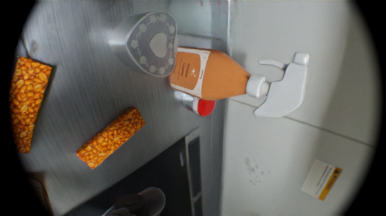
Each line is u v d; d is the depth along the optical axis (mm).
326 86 283
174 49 259
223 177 596
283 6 285
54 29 179
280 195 444
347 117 272
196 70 284
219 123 495
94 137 250
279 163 412
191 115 433
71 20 191
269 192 470
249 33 350
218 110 478
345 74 254
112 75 254
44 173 207
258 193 503
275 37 316
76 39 202
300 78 192
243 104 427
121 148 301
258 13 321
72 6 186
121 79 267
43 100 190
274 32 314
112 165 295
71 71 208
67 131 223
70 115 221
